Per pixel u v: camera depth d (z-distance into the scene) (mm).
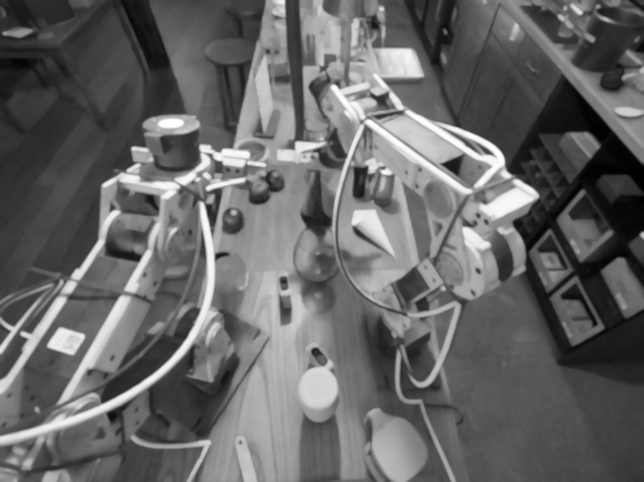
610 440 1532
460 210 328
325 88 531
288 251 833
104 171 2516
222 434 594
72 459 293
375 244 852
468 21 2649
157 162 400
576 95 1719
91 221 2226
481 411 1592
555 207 1739
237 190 955
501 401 1621
